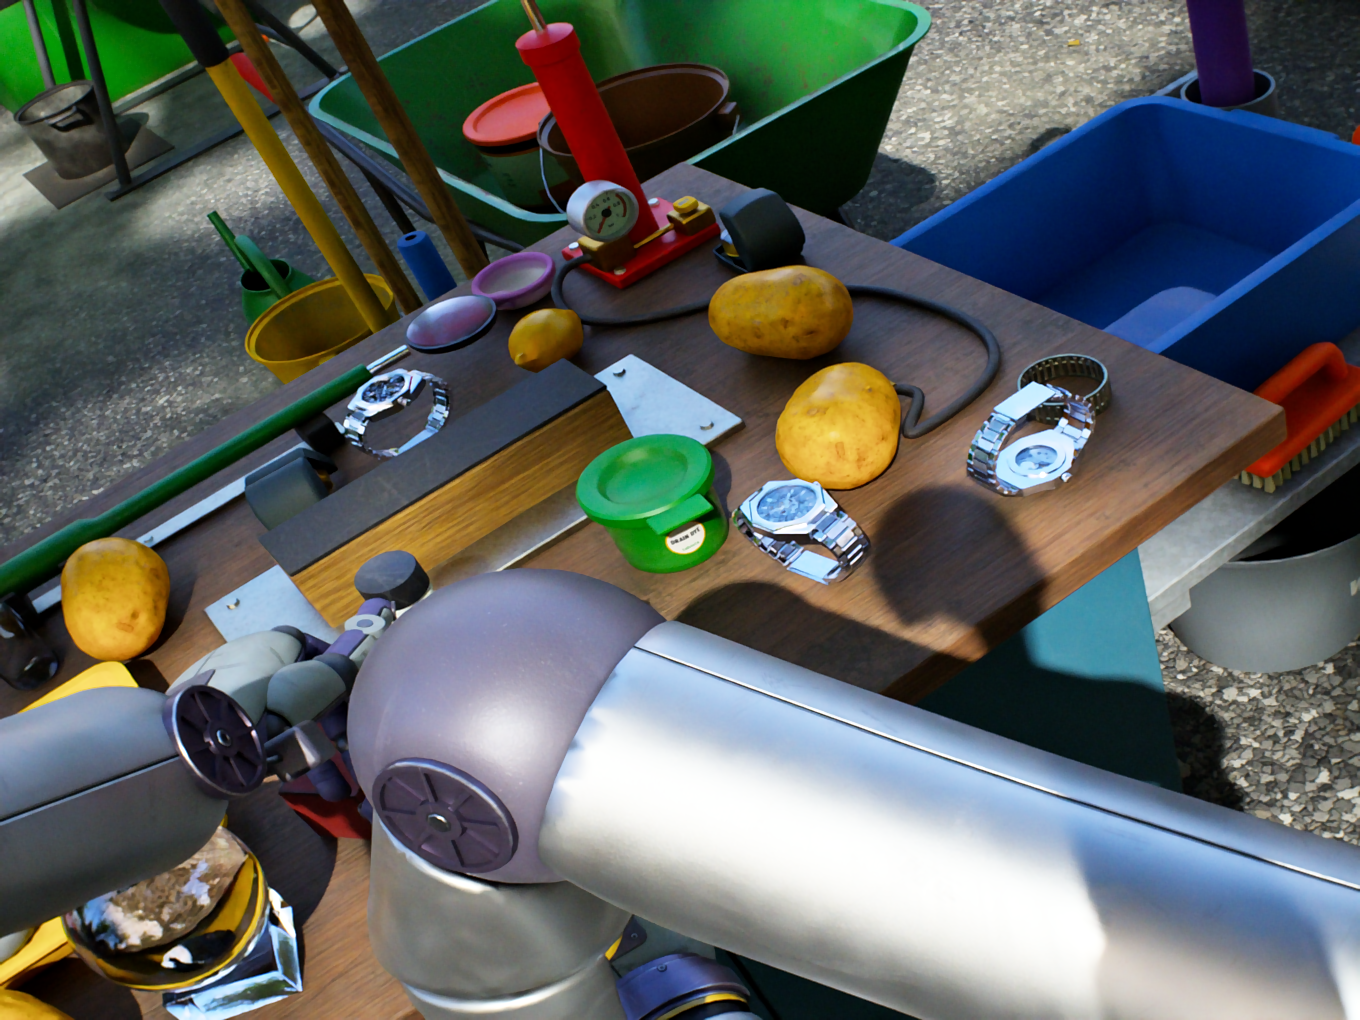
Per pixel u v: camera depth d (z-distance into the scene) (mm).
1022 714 1170
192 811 481
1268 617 1565
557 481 1031
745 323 1049
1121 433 926
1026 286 1522
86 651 1018
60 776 432
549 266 1241
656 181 1348
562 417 1008
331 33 1331
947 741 378
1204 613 1602
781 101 2220
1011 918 348
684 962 634
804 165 1925
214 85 4196
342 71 3912
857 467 920
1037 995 347
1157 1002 337
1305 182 1391
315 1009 776
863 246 1169
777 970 1174
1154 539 1272
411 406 1185
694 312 1168
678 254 1233
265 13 3731
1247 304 1254
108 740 460
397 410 1092
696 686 384
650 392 1091
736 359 1104
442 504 992
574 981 457
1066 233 1520
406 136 1408
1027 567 865
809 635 876
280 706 657
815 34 2102
